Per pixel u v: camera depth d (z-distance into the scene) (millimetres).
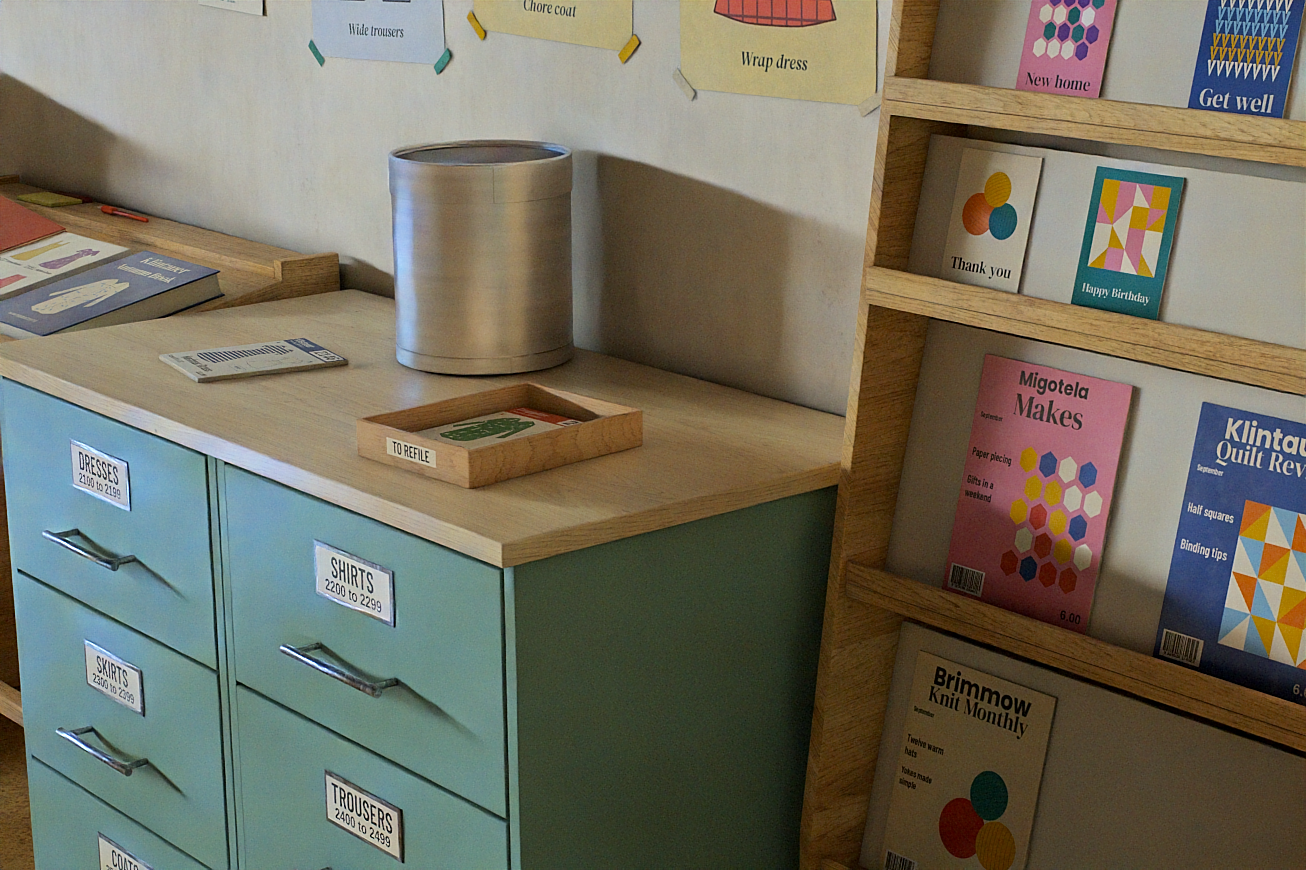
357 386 3195
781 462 2812
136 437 3154
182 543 3105
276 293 3800
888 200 2704
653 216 3266
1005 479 2679
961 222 2682
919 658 2823
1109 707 2620
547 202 3226
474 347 3231
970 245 2670
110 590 3290
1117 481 2570
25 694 3573
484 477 2720
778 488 2757
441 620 2665
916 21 2679
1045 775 2681
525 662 2578
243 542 2981
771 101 3049
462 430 2890
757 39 3046
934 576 2757
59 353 3400
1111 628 2566
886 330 2742
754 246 3120
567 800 2655
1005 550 2673
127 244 4142
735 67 3087
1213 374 2355
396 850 2818
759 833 2865
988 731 2738
